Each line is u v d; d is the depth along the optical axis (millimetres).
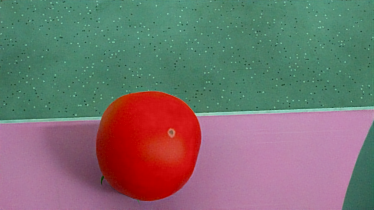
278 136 681
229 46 1551
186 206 657
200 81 1524
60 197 654
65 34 1541
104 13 1560
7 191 653
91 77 1515
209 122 682
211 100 1513
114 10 1563
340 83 1539
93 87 1509
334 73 1545
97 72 1519
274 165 673
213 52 1545
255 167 671
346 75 1545
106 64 1525
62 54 1527
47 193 654
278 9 1583
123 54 1534
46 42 1533
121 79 1517
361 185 188
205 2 1579
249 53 1549
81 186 658
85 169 663
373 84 1542
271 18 1576
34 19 1547
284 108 1516
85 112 1492
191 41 1550
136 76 1521
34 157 664
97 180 660
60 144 669
